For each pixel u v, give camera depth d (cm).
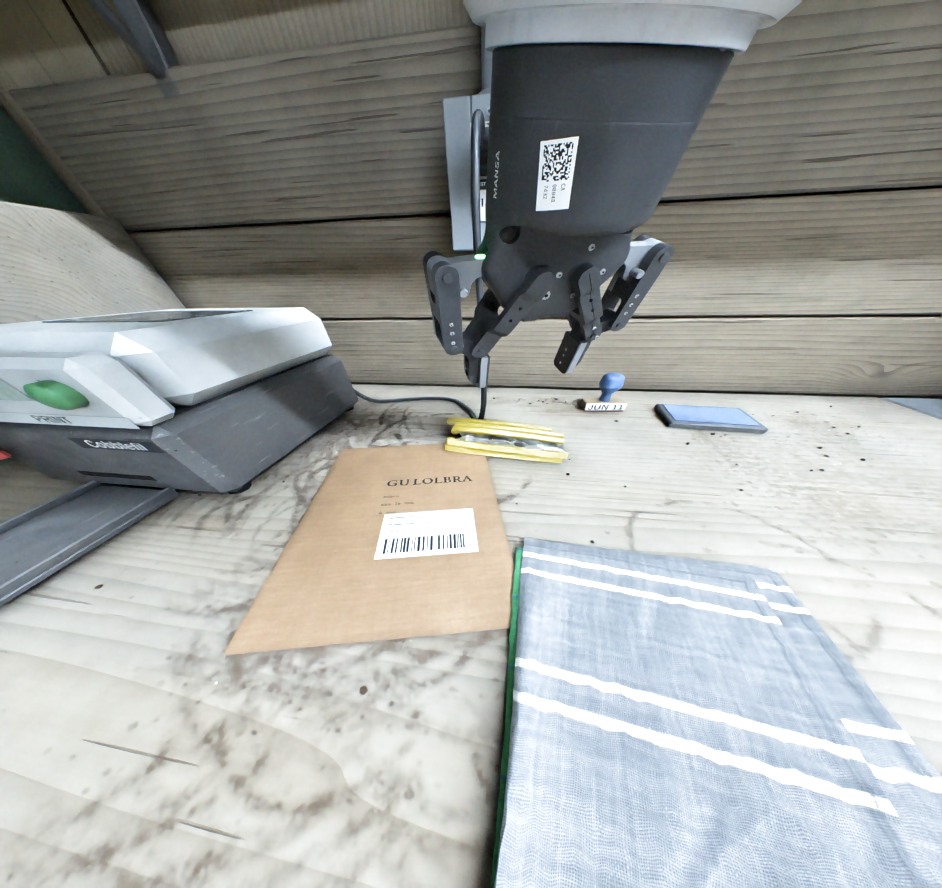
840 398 43.0
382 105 27.3
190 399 21.3
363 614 16.3
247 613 16.5
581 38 6.9
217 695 13.5
